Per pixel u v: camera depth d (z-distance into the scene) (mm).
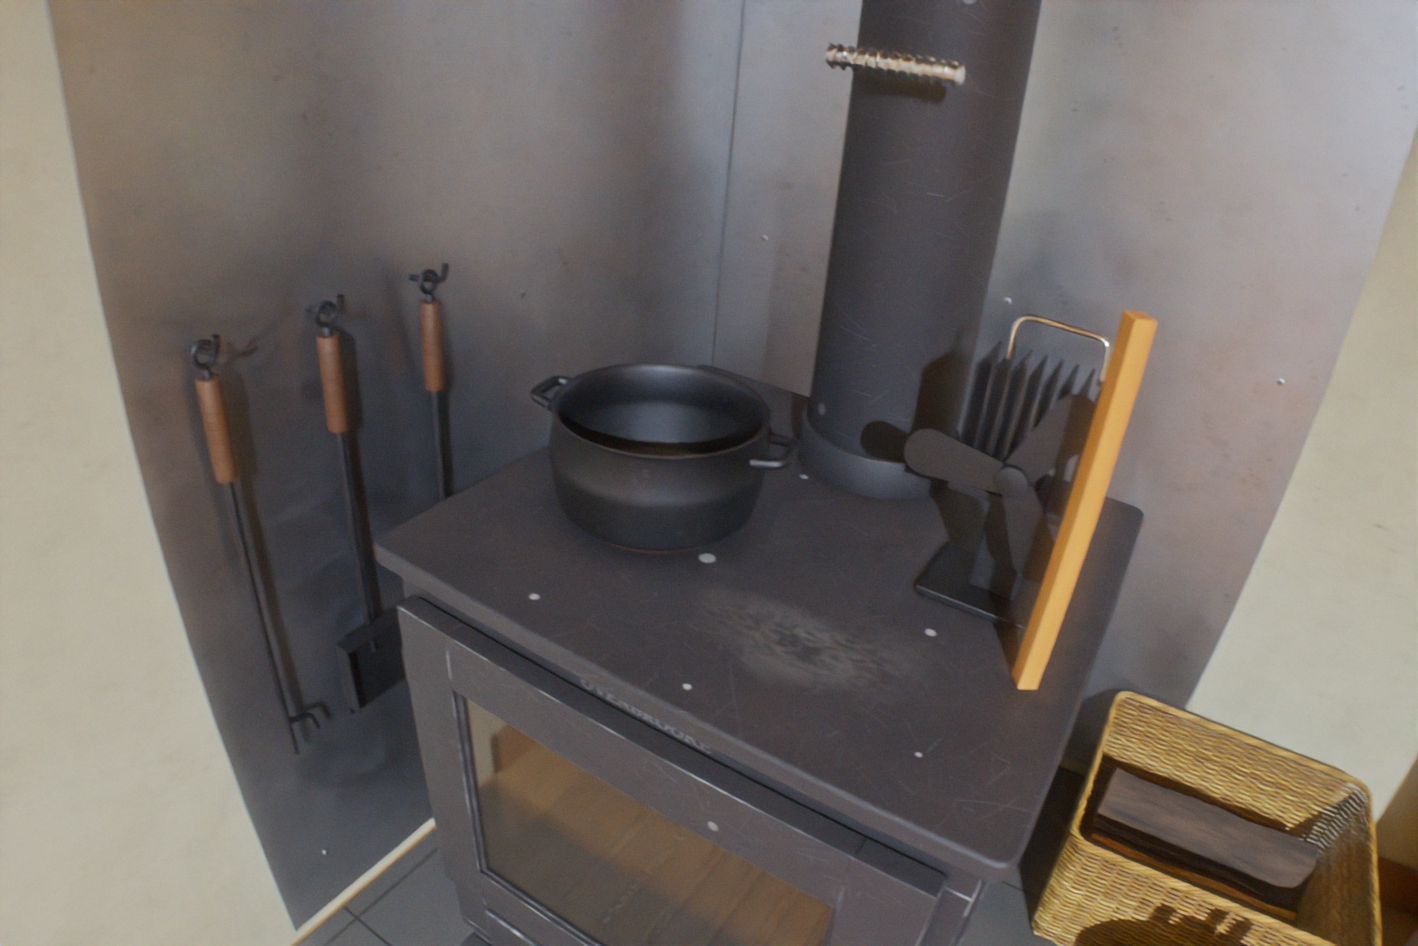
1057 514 637
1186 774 1320
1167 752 1327
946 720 587
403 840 1190
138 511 732
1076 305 1174
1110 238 1115
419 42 802
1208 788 1308
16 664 659
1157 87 1009
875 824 520
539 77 959
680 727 580
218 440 719
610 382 813
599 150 1094
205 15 611
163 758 825
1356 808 1163
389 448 955
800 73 1251
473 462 1086
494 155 944
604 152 1104
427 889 1178
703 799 593
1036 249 1174
